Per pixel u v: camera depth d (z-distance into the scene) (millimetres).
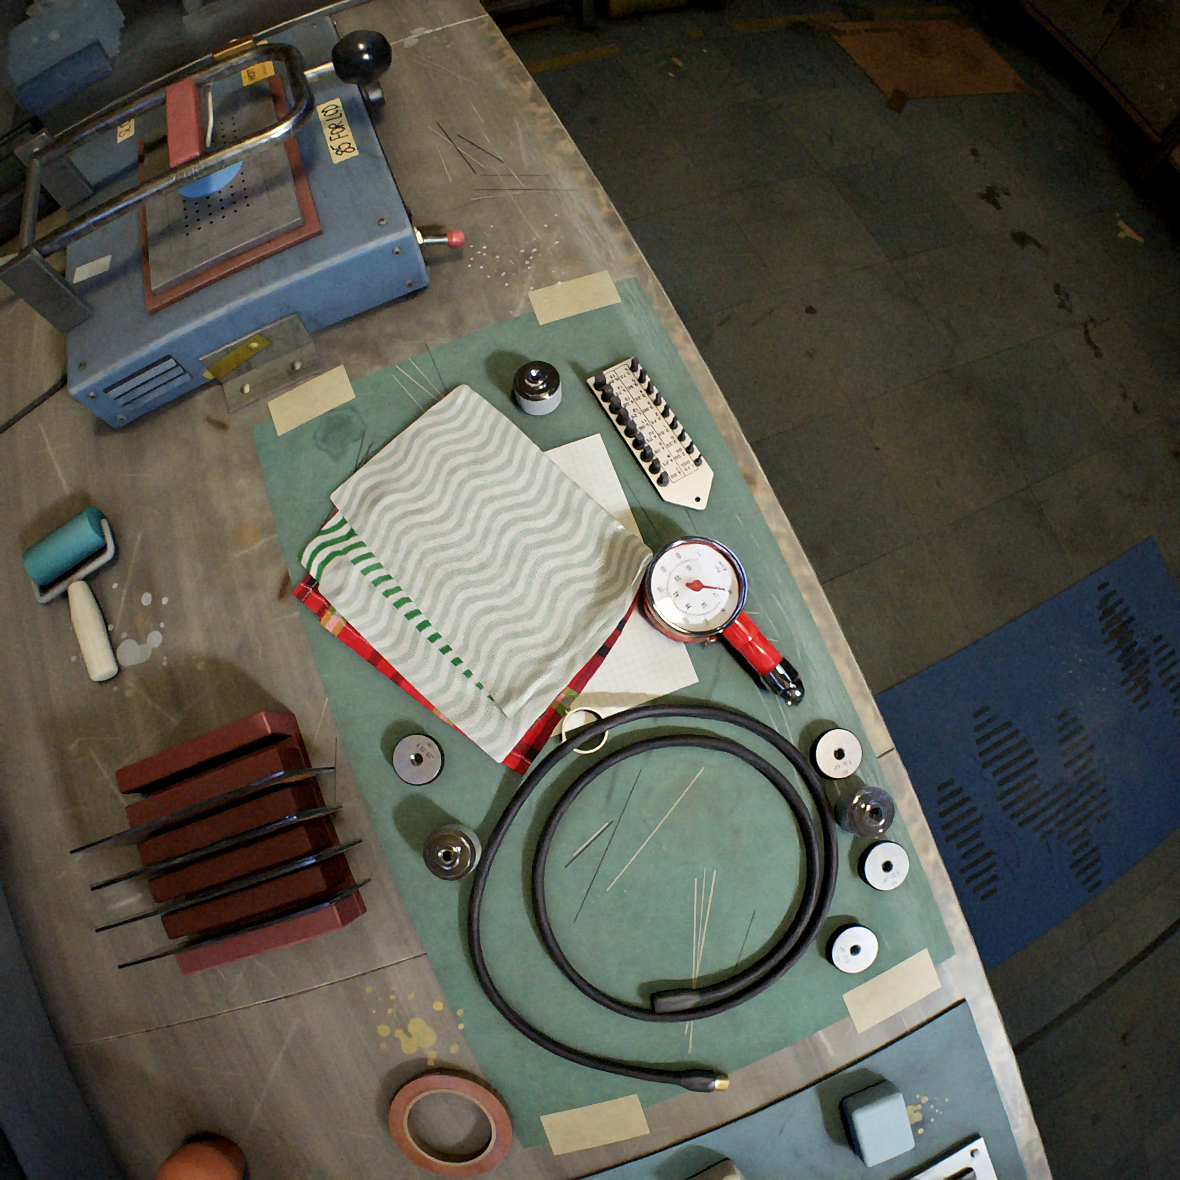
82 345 402
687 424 463
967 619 1225
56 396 472
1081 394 1353
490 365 474
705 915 387
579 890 391
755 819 402
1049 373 1363
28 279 345
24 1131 271
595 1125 352
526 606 422
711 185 1468
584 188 516
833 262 1418
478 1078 358
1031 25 1747
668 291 1389
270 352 463
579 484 450
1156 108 1361
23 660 418
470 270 495
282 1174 335
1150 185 1556
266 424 463
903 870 384
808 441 1308
